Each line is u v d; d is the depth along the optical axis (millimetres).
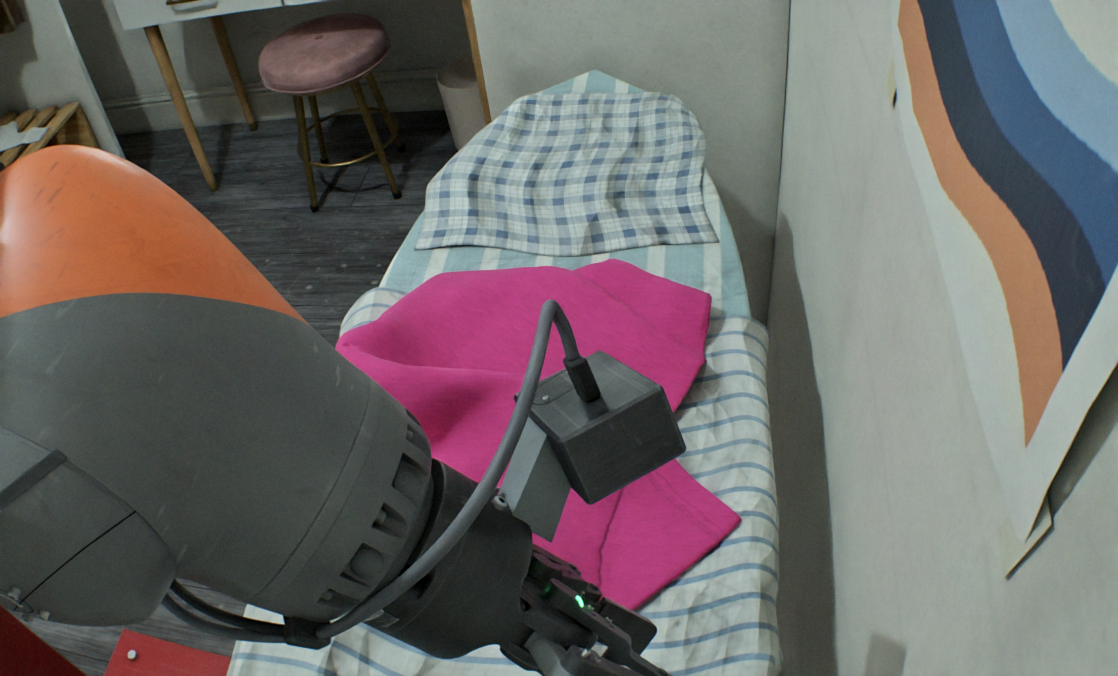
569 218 826
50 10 1959
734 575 548
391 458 306
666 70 1046
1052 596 229
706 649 518
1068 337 219
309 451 284
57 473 224
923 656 365
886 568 460
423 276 792
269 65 2032
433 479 345
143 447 243
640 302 714
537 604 345
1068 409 214
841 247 656
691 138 896
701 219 805
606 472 334
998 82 279
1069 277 221
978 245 304
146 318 250
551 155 903
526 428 366
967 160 316
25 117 2171
